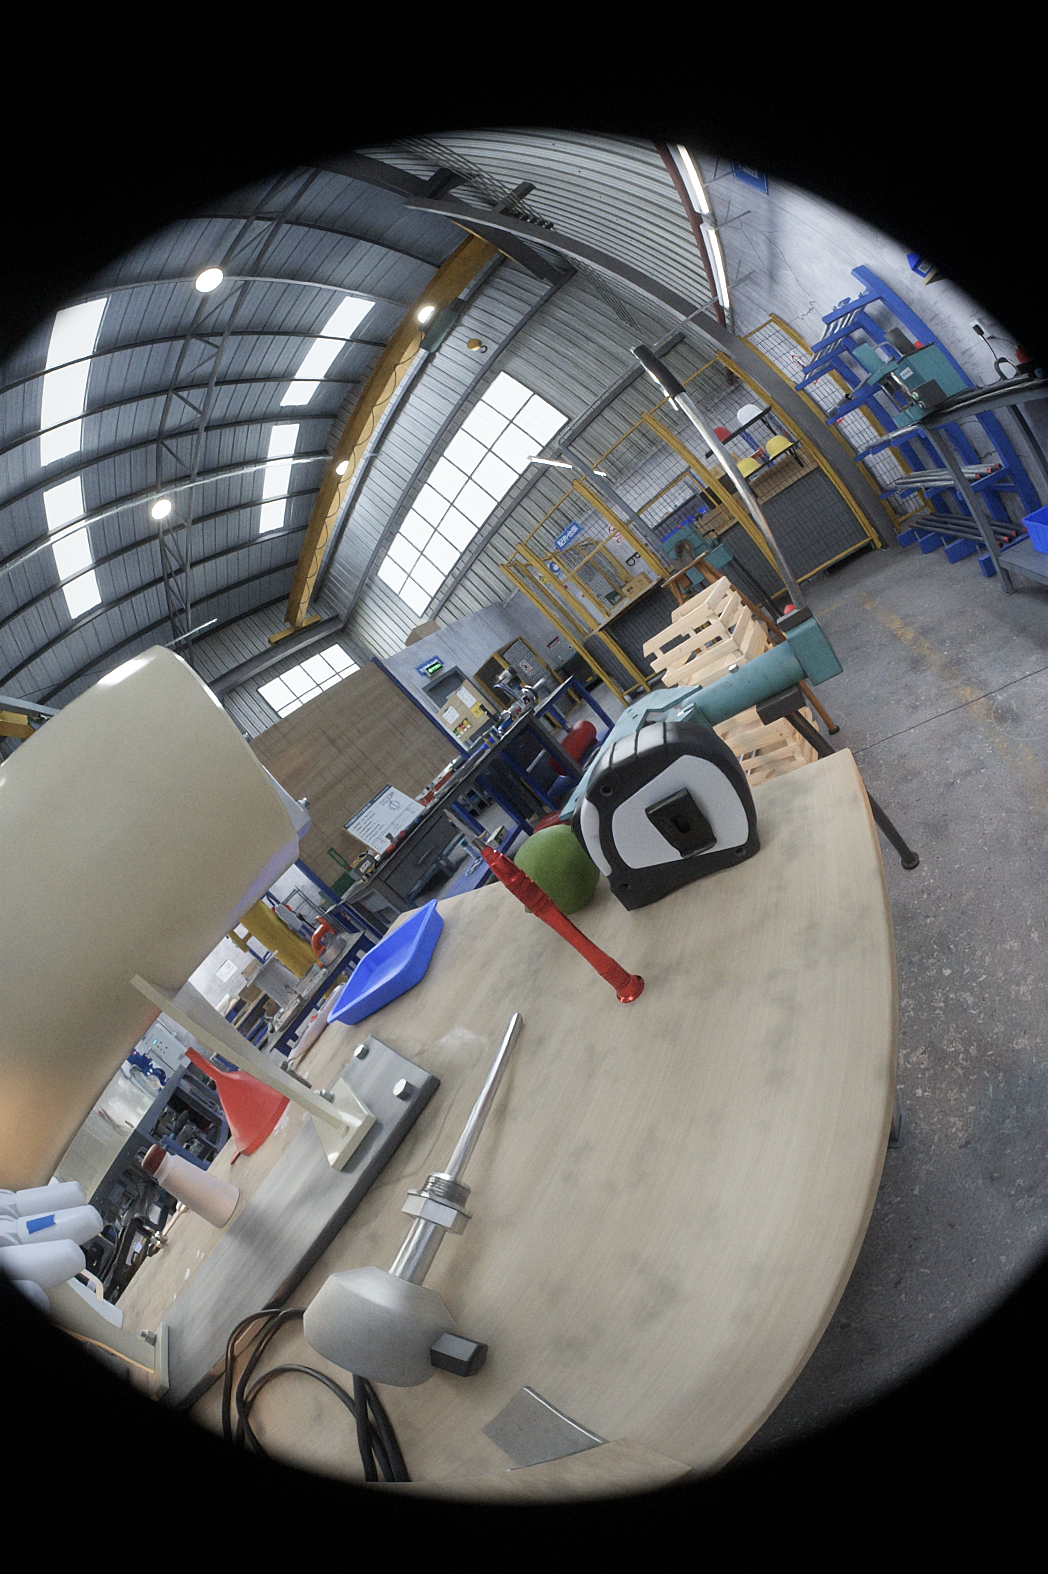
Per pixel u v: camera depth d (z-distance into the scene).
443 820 1.911
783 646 0.601
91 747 0.132
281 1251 0.128
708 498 2.687
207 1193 0.204
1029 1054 0.195
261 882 0.241
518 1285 0.078
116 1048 0.137
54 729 0.123
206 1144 2.007
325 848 2.154
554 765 3.018
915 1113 0.332
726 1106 0.099
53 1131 0.073
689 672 1.170
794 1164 0.067
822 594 2.334
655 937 0.197
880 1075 0.067
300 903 7.917
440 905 0.559
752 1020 0.119
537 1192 0.114
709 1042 0.125
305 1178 0.193
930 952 0.518
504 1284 0.080
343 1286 0.062
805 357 1.134
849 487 1.740
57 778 0.115
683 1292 0.051
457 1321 0.068
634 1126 0.117
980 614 0.787
